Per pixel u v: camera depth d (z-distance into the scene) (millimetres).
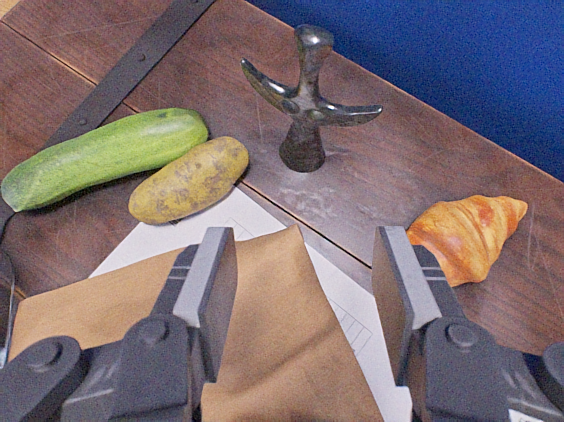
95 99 357
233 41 376
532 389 67
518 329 301
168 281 97
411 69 412
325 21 429
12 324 307
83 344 279
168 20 380
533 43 307
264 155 343
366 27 400
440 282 93
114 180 339
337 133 348
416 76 416
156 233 325
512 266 314
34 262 320
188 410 61
